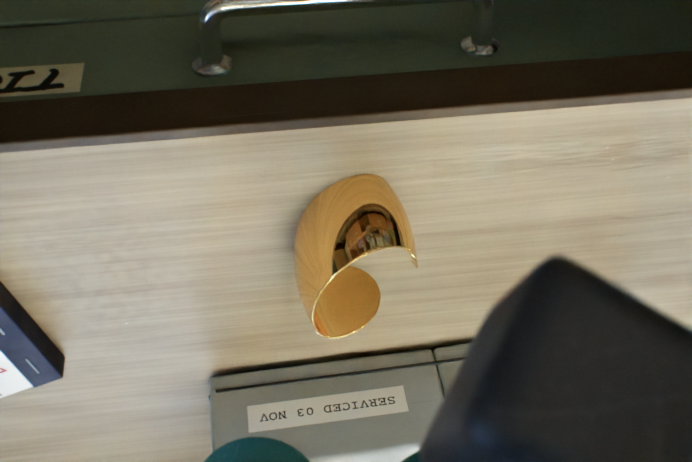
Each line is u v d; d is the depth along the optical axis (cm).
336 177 46.9
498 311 11.4
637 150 48.4
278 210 47.7
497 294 53.7
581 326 10.1
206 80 52.0
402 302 53.1
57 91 51.1
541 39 55.4
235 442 24.2
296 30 56.2
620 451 9.7
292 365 55.1
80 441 56.8
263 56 53.9
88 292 49.4
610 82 46.8
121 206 46.2
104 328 51.2
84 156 44.0
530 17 57.4
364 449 49.8
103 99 45.6
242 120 44.3
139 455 58.4
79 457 57.7
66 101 45.5
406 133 45.8
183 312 51.2
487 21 53.0
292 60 53.6
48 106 45.1
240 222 47.8
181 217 47.1
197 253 48.7
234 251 49.0
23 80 51.9
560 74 47.4
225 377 53.8
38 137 43.2
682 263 54.2
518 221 50.4
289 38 55.4
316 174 46.6
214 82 51.8
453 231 50.2
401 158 46.7
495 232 50.7
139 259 48.4
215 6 50.3
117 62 53.4
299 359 54.9
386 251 50.5
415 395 52.4
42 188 44.8
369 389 52.8
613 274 54.0
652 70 47.7
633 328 10.3
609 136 47.6
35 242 46.8
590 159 48.4
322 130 45.0
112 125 44.0
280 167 46.0
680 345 10.3
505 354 10.0
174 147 44.4
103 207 46.0
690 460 9.9
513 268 52.6
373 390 52.7
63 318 50.3
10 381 50.6
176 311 51.1
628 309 10.3
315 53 54.2
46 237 46.7
